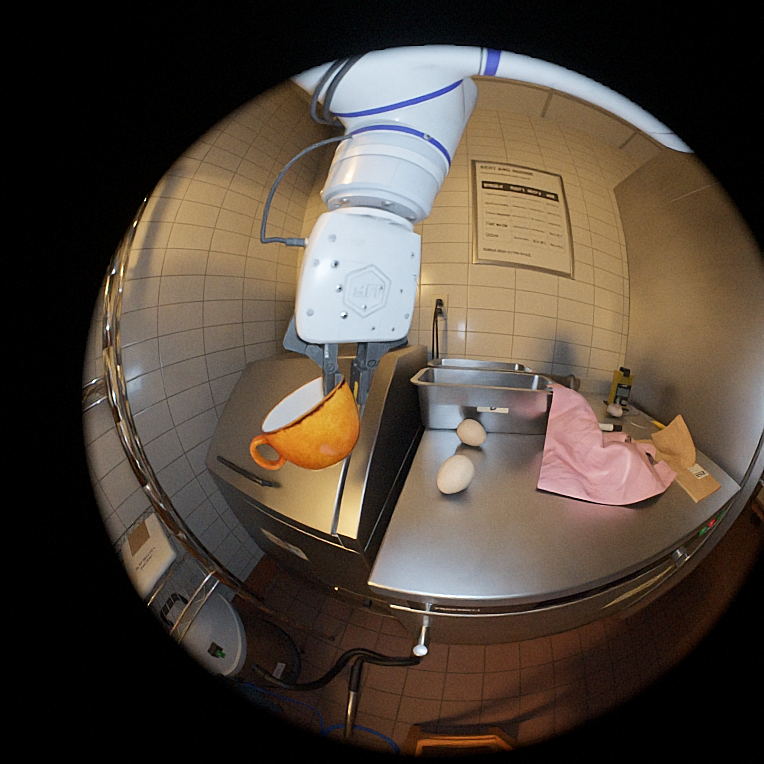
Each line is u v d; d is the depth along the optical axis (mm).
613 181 364
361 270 120
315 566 348
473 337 821
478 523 197
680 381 362
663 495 169
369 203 94
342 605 549
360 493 284
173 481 224
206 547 272
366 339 155
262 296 610
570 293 696
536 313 752
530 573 131
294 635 305
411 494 240
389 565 144
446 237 684
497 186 551
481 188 566
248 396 394
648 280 435
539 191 526
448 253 710
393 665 285
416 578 134
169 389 243
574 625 248
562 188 485
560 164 418
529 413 375
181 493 247
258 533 364
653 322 469
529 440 374
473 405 379
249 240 415
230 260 371
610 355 753
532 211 580
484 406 377
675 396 388
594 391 743
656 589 196
